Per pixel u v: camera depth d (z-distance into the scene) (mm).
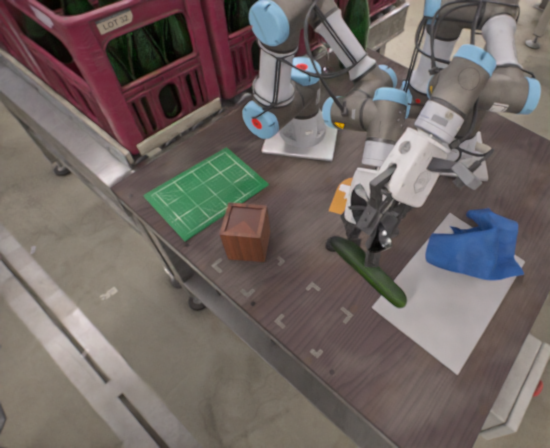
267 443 1183
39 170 1733
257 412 1232
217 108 1100
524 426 1270
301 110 927
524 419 1283
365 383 710
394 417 680
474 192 1012
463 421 685
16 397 1202
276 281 816
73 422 1175
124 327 1354
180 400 1233
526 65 2594
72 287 1425
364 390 702
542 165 1095
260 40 715
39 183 1691
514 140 1149
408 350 752
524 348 805
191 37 930
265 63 750
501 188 1029
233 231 767
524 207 996
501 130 1172
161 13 838
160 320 1380
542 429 1269
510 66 657
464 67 555
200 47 954
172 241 852
